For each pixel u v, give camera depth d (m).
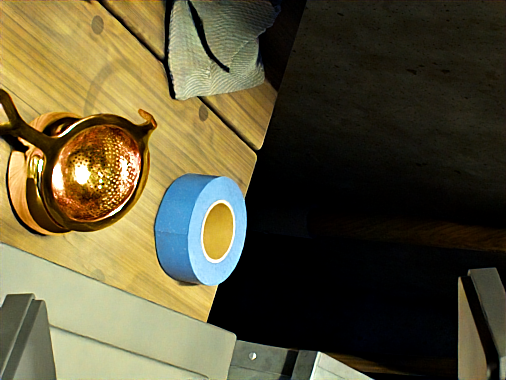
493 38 1.105
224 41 0.849
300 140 1.485
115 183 0.748
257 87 0.932
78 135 0.735
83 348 0.633
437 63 1.187
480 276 0.241
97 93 0.772
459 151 1.376
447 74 1.203
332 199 1.655
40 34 0.720
